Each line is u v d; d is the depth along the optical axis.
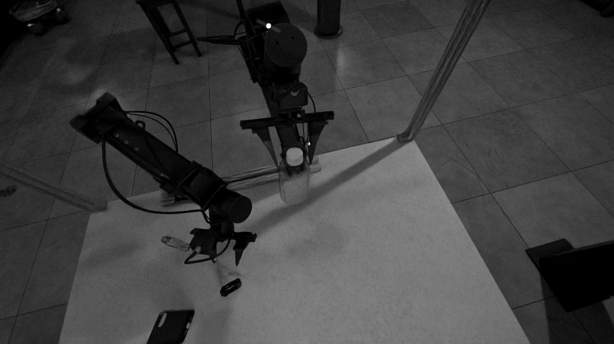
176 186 0.469
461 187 1.556
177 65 2.449
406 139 0.885
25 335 1.295
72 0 3.462
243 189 0.841
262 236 0.751
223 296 0.672
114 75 2.444
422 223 0.736
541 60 2.109
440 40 2.351
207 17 2.902
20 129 2.139
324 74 2.213
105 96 0.448
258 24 0.380
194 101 2.154
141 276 0.715
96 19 3.098
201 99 2.161
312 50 2.412
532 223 1.408
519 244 1.355
